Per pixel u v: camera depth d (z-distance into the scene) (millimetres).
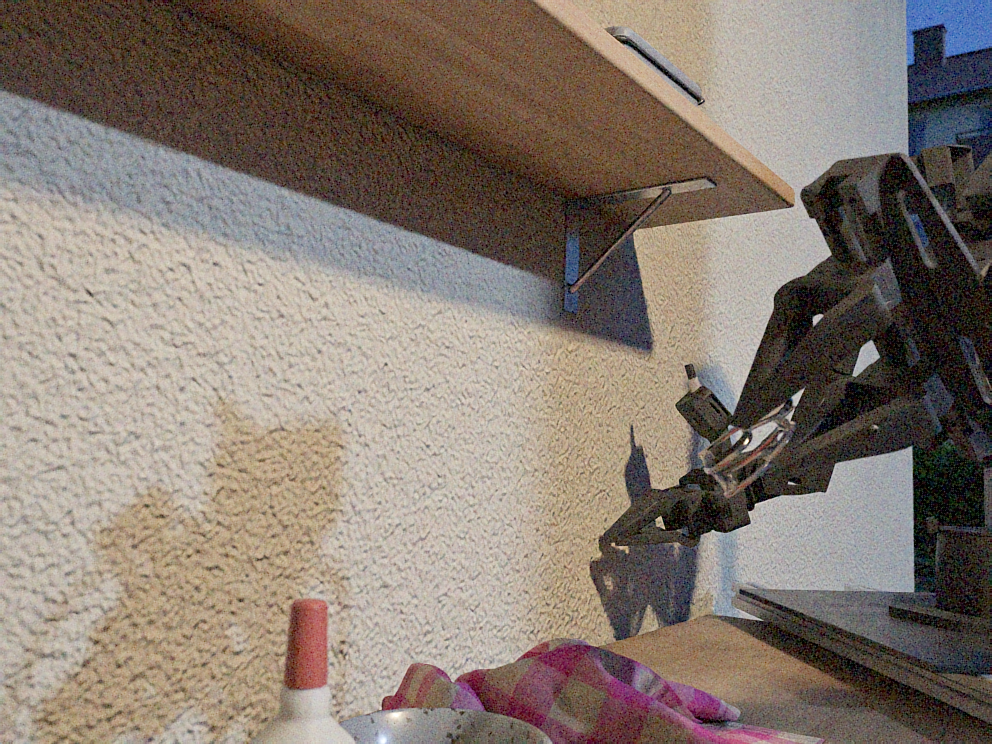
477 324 741
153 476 495
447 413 705
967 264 376
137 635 484
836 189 392
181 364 512
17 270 439
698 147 709
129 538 482
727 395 1180
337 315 612
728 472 415
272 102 572
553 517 826
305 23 528
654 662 767
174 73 514
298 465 580
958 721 611
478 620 729
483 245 751
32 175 446
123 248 485
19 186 441
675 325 1056
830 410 410
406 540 662
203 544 520
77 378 462
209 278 529
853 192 371
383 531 642
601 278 914
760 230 1304
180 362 511
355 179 631
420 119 670
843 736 567
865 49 1856
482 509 738
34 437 443
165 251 506
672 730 447
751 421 378
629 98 620
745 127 1268
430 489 686
